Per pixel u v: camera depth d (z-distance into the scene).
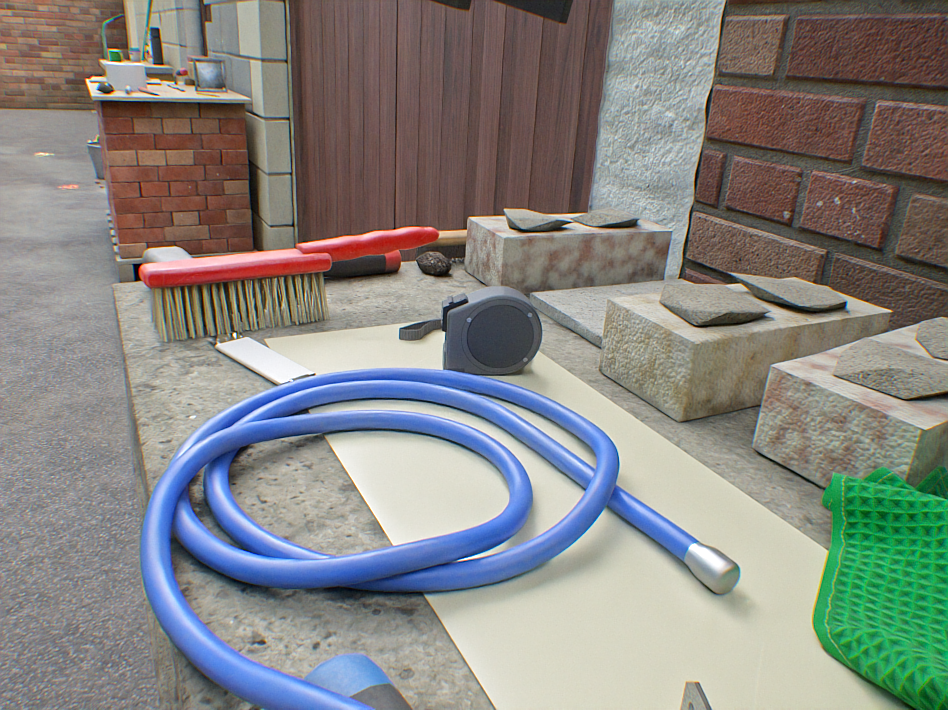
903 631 0.347
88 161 5.969
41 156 6.069
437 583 0.353
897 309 0.717
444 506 0.427
